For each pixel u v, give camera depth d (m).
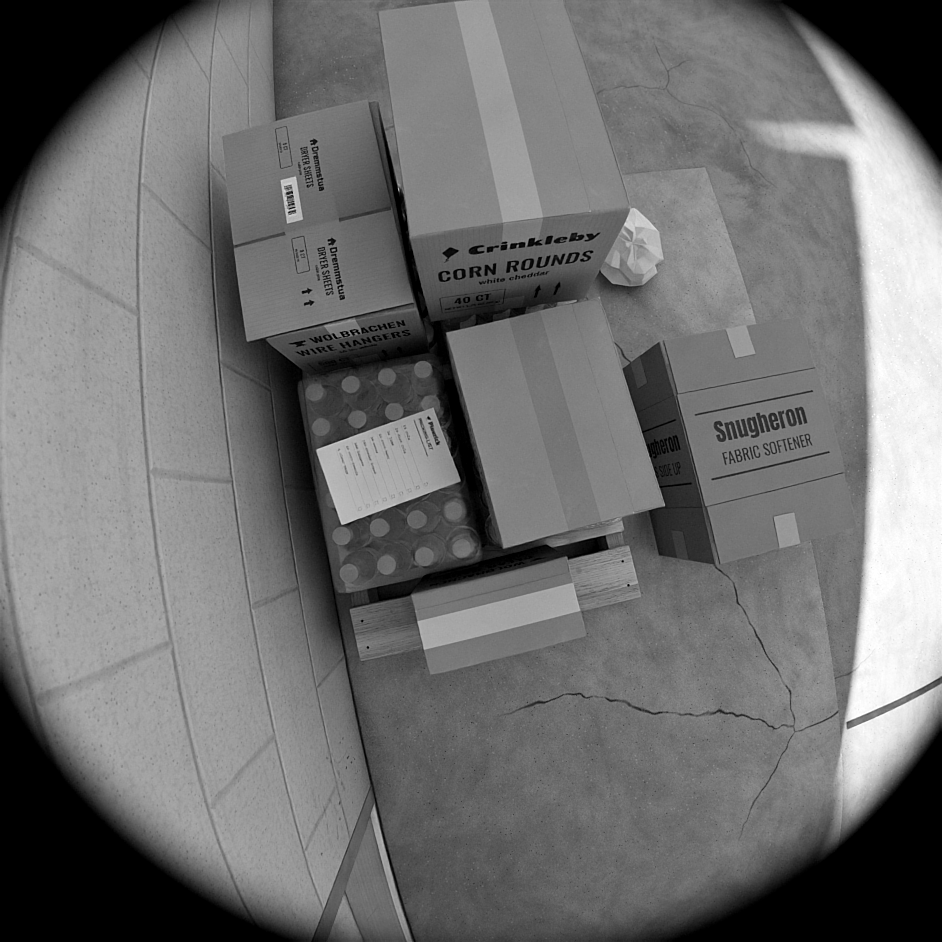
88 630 0.379
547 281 0.709
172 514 0.550
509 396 0.672
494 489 0.655
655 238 1.094
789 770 1.056
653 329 1.192
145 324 0.554
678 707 1.075
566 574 0.775
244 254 0.706
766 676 1.086
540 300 0.778
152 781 0.400
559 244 0.604
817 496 0.901
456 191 0.542
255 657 0.675
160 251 0.606
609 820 1.037
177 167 0.673
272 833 0.582
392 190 0.732
